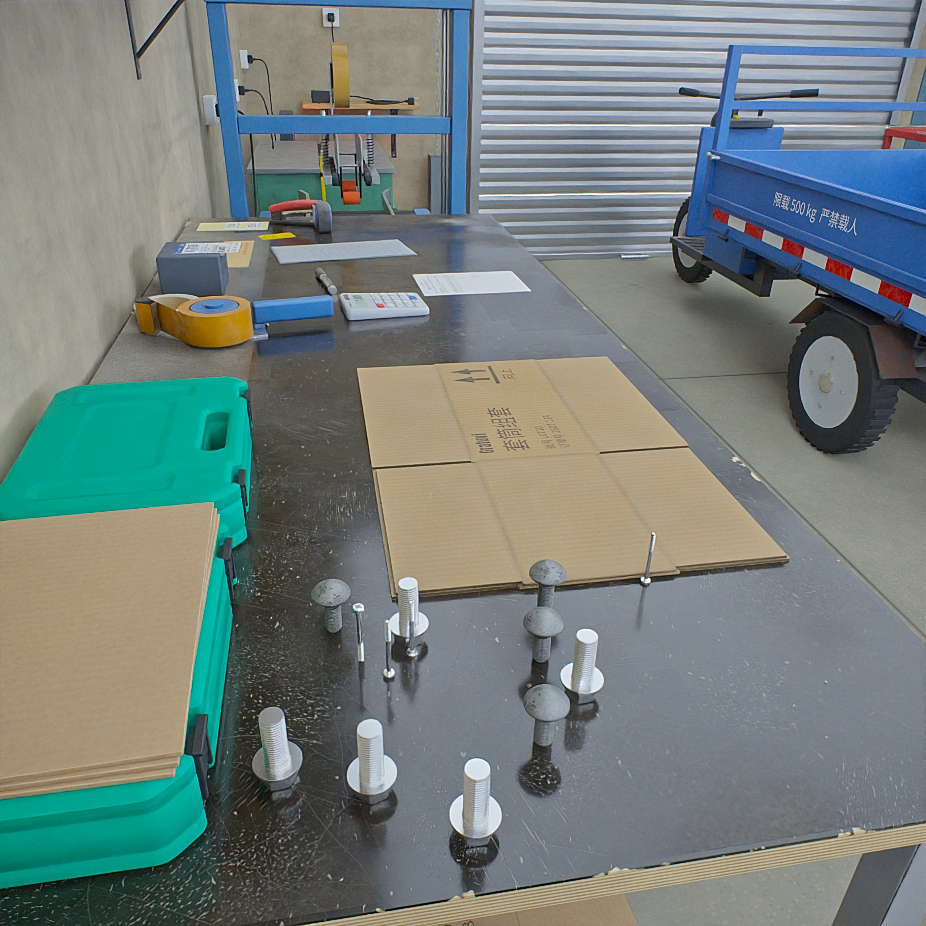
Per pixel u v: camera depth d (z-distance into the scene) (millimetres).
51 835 423
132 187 1453
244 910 432
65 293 1034
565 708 513
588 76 4409
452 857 462
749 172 2839
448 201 2646
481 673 596
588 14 4264
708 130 3792
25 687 473
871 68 4671
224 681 578
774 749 537
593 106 4492
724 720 560
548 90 4407
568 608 666
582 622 650
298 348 1200
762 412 2929
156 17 1805
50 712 456
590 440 929
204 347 1196
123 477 722
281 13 4050
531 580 688
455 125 2484
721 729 552
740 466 894
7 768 421
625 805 496
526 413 992
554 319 1347
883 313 2228
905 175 3254
